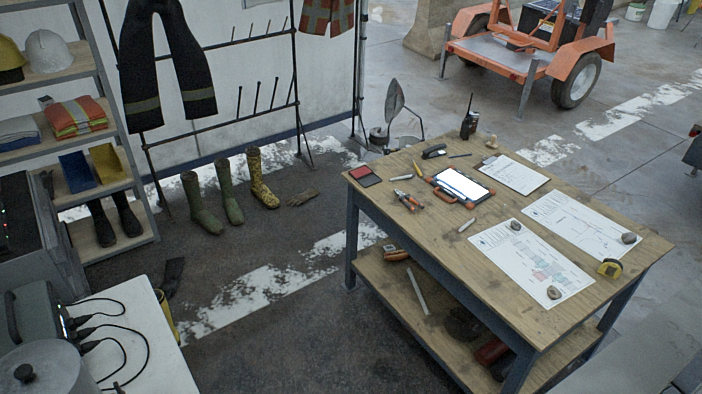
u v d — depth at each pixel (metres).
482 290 1.725
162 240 3.130
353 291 2.806
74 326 1.624
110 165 2.876
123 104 2.843
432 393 2.301
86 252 2.936
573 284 1.752
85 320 1.644
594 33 4.874
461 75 5.316
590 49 4.224
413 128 4.350
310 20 3.264
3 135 2.296
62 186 2.709
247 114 3.599
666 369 0.098
